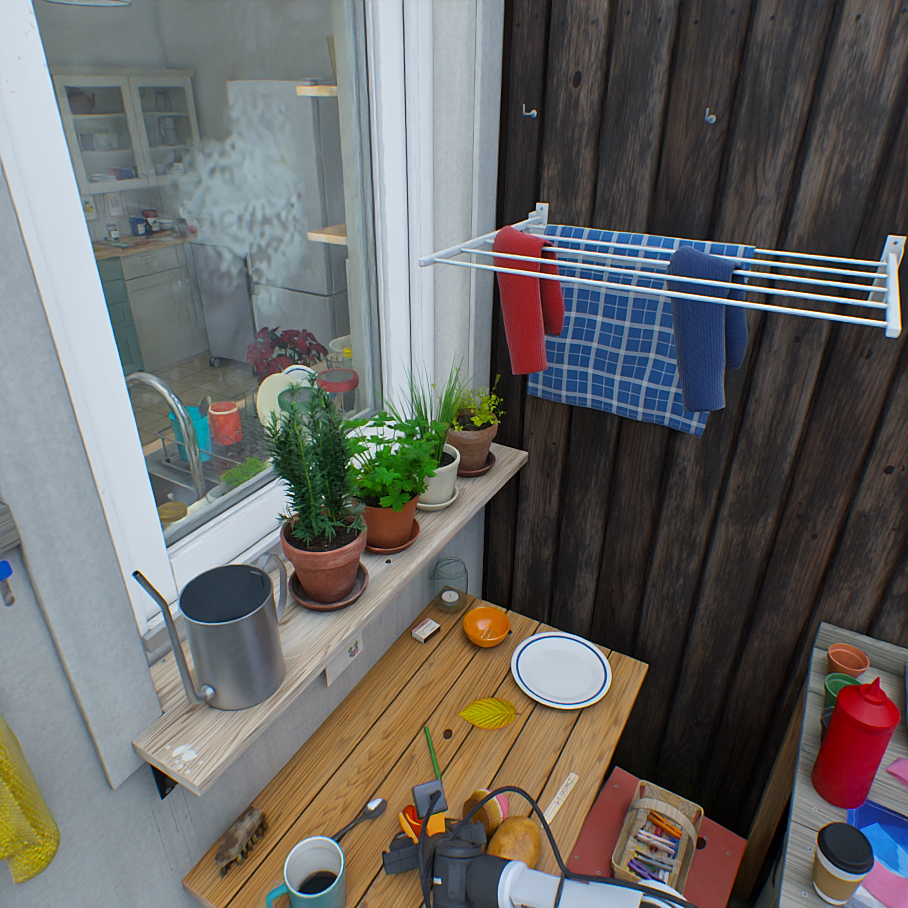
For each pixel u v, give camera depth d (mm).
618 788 1452
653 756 1724
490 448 1488
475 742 1205
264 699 871
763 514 1297
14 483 614
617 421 1378
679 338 957
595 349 1221
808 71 981
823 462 1198
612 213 1202
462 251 1017
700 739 1615
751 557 1348
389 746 1195
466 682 1325
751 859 1593
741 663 1469
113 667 767
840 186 1017
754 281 1133
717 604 1431
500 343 1435
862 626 1294
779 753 1440
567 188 1224
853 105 969
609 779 1471
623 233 1119
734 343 952
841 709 984
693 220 1141
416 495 1120
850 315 1084
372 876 999
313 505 917
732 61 1023
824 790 1043
